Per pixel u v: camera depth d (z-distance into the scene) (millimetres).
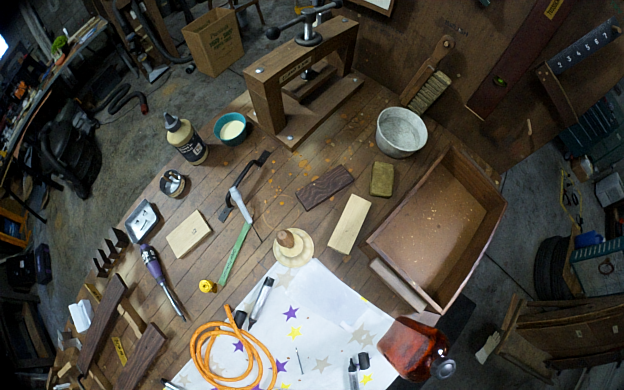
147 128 1536
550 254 1154
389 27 450
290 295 412
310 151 526
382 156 534
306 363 362
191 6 2357
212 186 482
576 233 1008
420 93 493
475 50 352
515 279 1261
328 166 515
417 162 535
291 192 488
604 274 593
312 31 396
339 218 475
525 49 230
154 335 305
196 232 430
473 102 390
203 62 1599
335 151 530
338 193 494
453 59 408
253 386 324
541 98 304
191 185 479
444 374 189
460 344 1098
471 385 964
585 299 601
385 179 484
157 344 299
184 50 1929
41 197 1166
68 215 1175
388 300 418
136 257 404
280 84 391
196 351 346
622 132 961
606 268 584
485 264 1303
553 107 291
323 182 480
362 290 424
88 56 1690
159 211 450
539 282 1160
